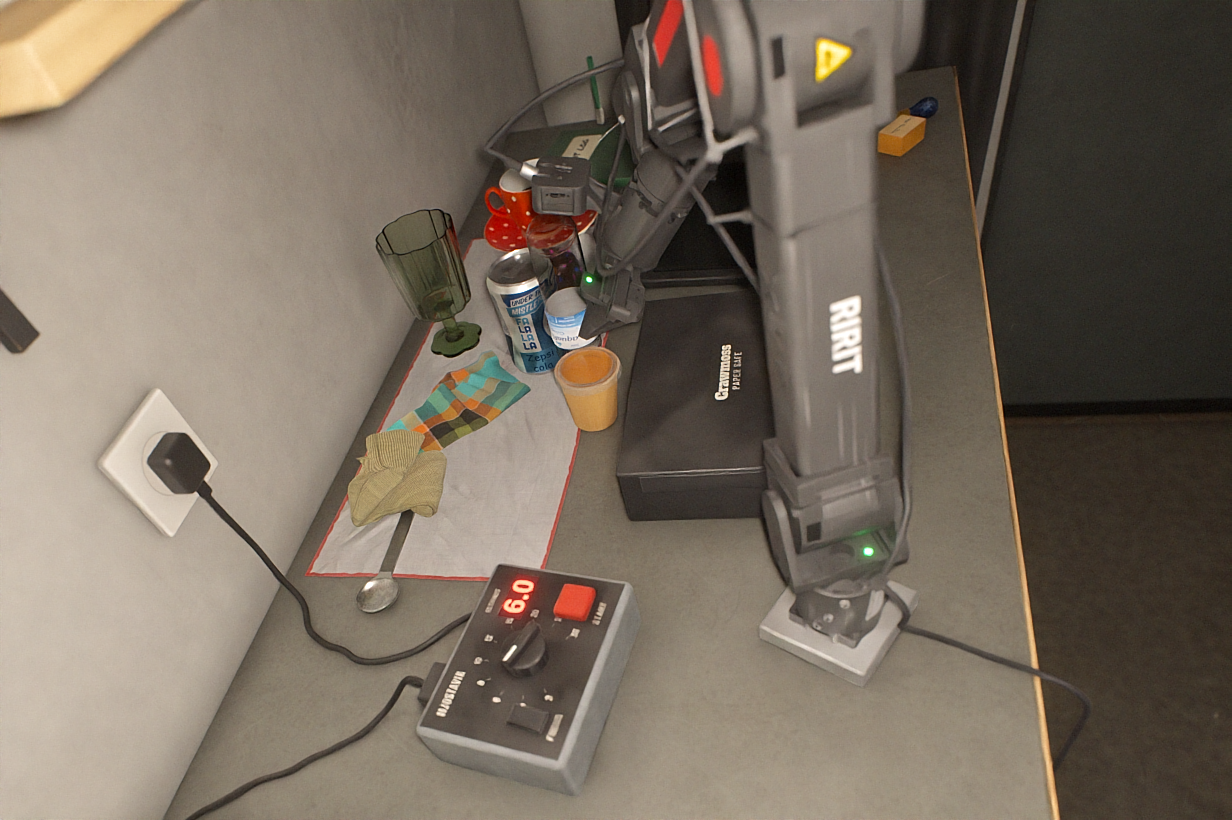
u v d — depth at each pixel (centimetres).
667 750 58.3
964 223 87.0
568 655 58.2
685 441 67.3
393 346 97.1
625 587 60.8
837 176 38.0
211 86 67.3
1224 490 161.6
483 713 56.9
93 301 57.4
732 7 33.7
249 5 71.3
